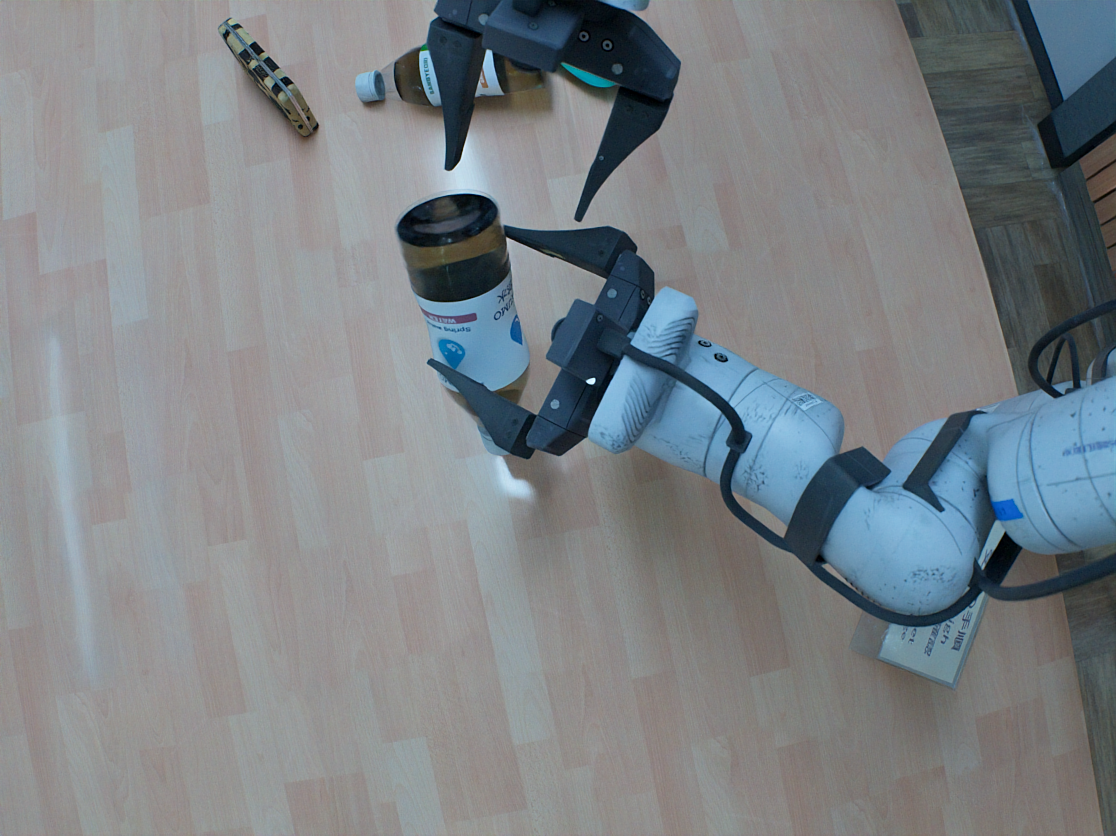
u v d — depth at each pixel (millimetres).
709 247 875
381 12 905
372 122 886
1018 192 1654
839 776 803
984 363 866
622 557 829
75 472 826
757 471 442
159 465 829
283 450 835
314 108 887
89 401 836
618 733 805
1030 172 1662
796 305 869
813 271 874
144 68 891
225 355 847
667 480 840
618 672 813
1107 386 320
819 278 874
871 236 882
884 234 883
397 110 888
